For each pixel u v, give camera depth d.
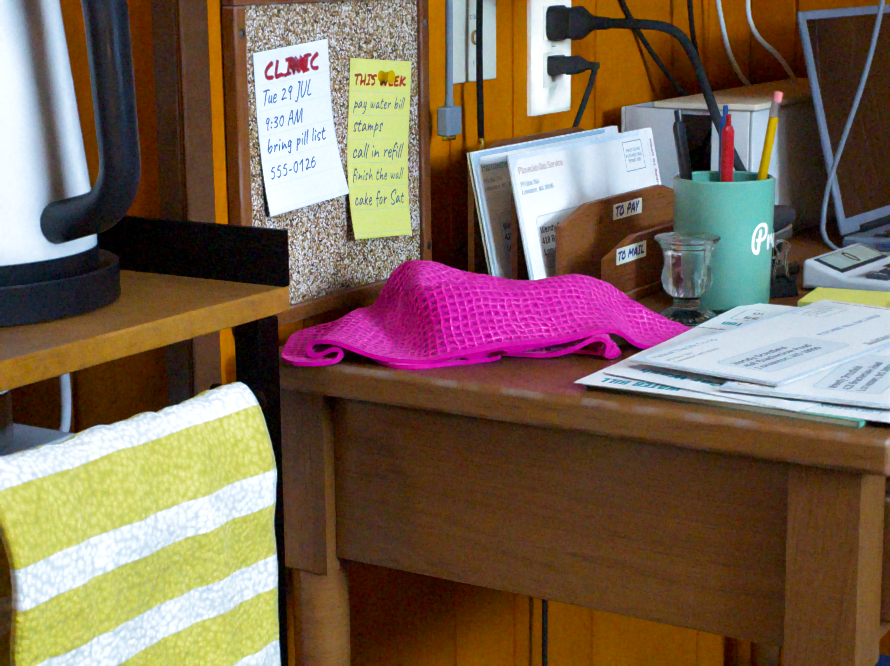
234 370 1.211
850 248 1.428
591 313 1.174
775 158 1.599
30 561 0.829
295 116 1.225
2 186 0.974
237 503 0.965
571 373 1.116
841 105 1.586
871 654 1.029
